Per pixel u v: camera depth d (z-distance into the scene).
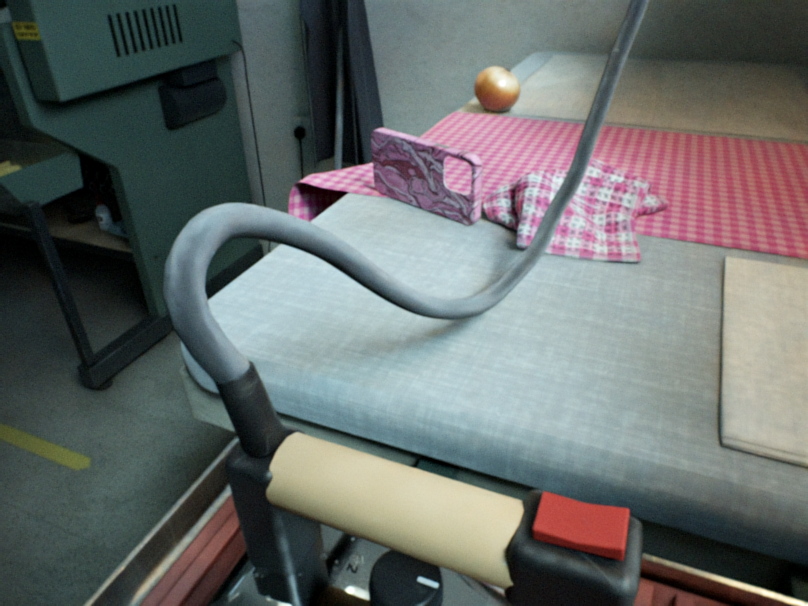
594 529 0.201
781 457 0.370
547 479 0.402
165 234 1.964
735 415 0.402
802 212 0.689
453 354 0.474
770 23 1.460
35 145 1.703
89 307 2.272
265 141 2.238
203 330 0.220
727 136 0.943
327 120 2.009
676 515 0.374
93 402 1.805
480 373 0.453
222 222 0.236
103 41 1.488
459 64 1.814
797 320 0.495
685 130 0.974
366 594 0.269
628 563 0.198
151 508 1.465
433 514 0.222
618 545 0.193
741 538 0.363
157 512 1.454
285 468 0.243
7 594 1.274
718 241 0.628
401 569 0.268
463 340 0.490
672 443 0.387
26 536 1.400
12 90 1.435
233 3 1.893
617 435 0.395
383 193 0.758
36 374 1.928
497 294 0.467
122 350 1.882
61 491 1.515
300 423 0.497
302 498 0.239
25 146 1.721
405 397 0.432
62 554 1.357
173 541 0.383
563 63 1.463
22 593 1.276
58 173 1.608
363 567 0.281
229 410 0.241
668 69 1.386
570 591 0.200
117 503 1.480
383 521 0.227
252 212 0.258
